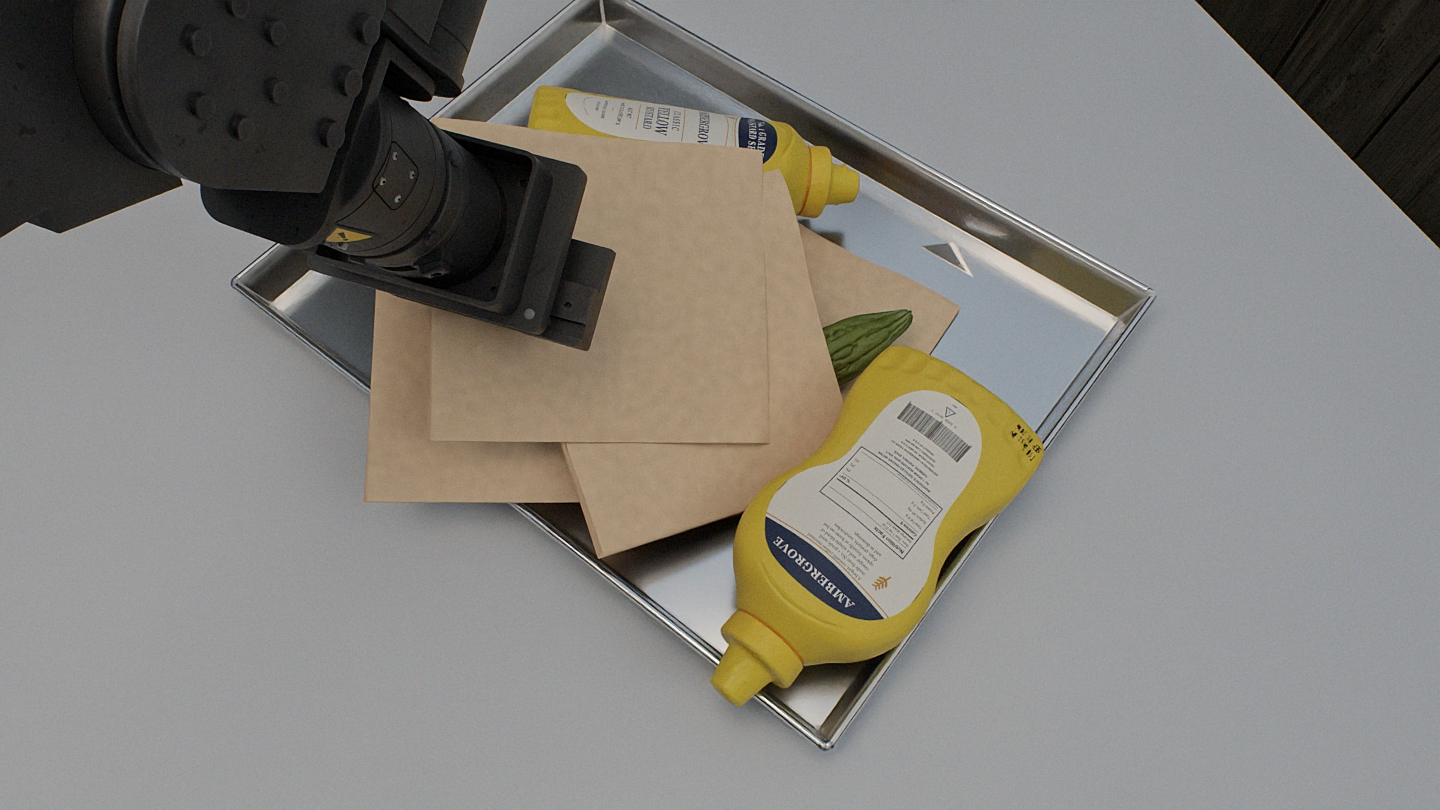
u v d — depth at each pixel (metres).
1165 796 0.441
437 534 0.501
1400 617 0.477
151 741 0.456
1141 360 0.543
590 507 0.454
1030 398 0.533
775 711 0.435
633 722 0.458
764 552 0.427
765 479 0.483
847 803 0.441
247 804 0.443
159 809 0.443
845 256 0.574
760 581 0.420
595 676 0.468
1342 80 1.114
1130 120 0.622
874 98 0.633
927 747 0.452
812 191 0.542
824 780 0.446
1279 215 0.588
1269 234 0.581
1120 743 0.452
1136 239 0.581
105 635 0.479
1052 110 0.627
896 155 0.581
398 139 0.298
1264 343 0.548
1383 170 1.112
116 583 0.491
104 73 0.199
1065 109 0.627
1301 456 0.516
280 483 0.515
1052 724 0.456
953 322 0.555
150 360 0.549
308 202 0.287
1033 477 0.512
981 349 0.547
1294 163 0.606
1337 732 0.453
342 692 0.466
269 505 0.509
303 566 0.494
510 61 0.619
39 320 0.562
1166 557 0.492
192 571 0.493
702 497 0.472
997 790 0.443
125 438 0.527
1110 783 0.444
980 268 0.572
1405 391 0.533
